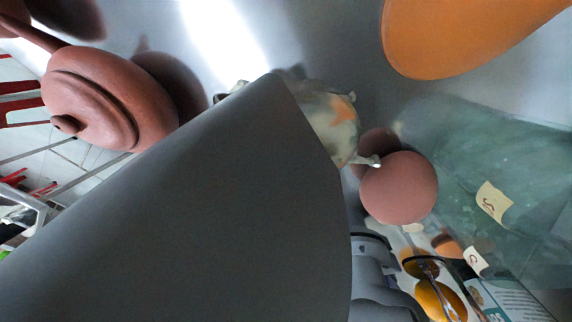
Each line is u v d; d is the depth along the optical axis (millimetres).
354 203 203
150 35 116
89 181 1889
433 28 76
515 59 96
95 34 121
